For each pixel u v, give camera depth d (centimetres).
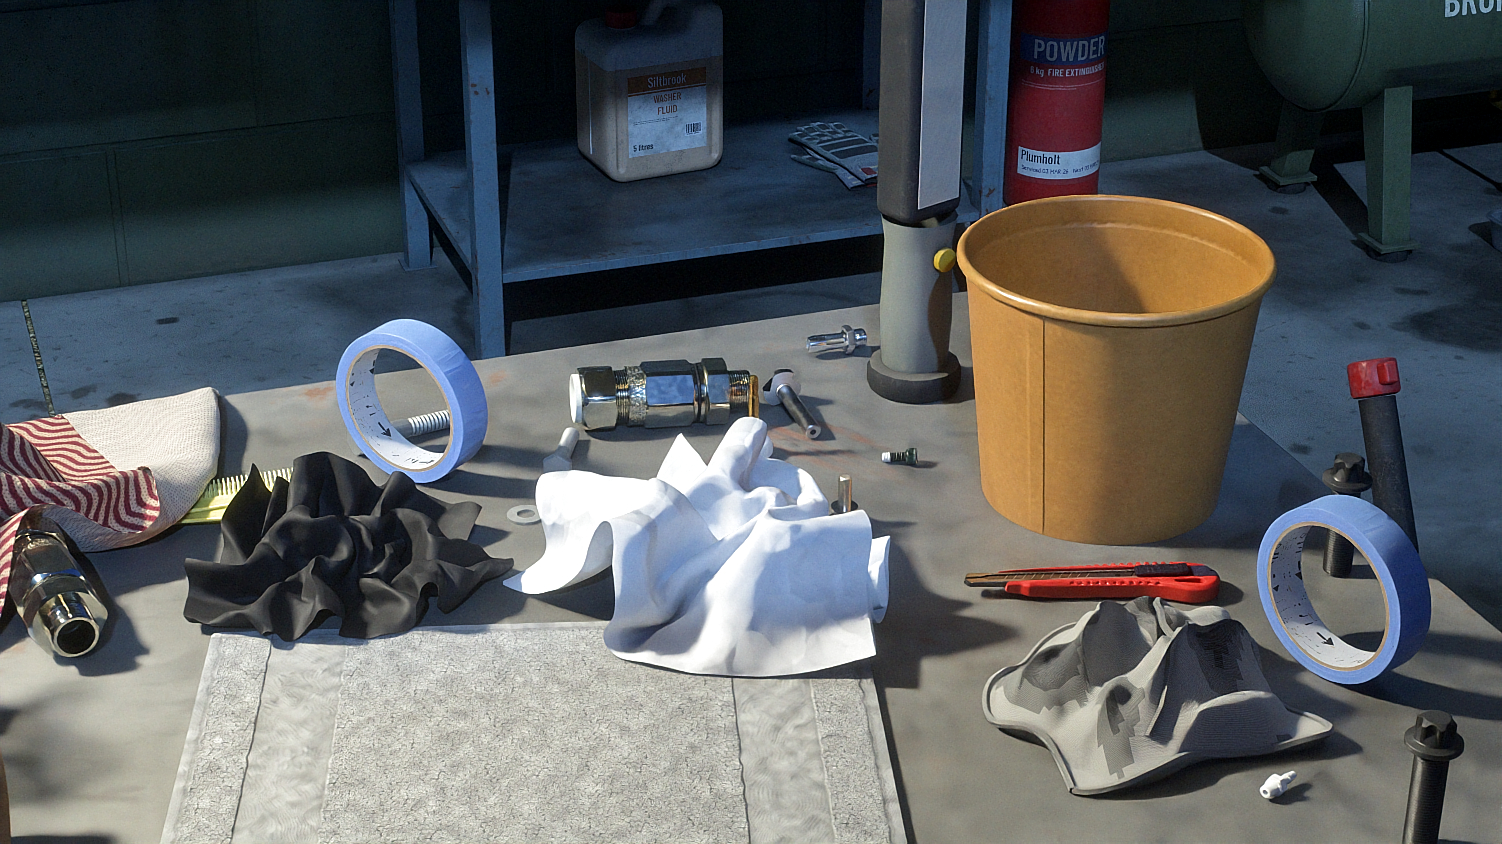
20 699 131.1
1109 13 407.9
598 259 355.4
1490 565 314.8
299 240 396.3
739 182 382.2
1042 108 409.0
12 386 358.3
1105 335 138.8
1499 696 132.0
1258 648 136.1
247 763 125.1
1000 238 151.5
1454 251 404.6
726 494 139.8
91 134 378.3
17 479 140.8
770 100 413.3
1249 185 430.0
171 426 155.0
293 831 120.1
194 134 383.9
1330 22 384.7
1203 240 151.6
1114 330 138.6
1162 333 138.8
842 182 382.3
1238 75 441.5
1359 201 424.0
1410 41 386.7
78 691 131.8
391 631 135.7
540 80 398.6
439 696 130.6
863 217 369.8
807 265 398.1
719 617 132.6
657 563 135.3
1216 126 444.4
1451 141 449.6
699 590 137.0
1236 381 144.4
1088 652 128.7
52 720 129.3
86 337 373.2
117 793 123.6
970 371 166.8
